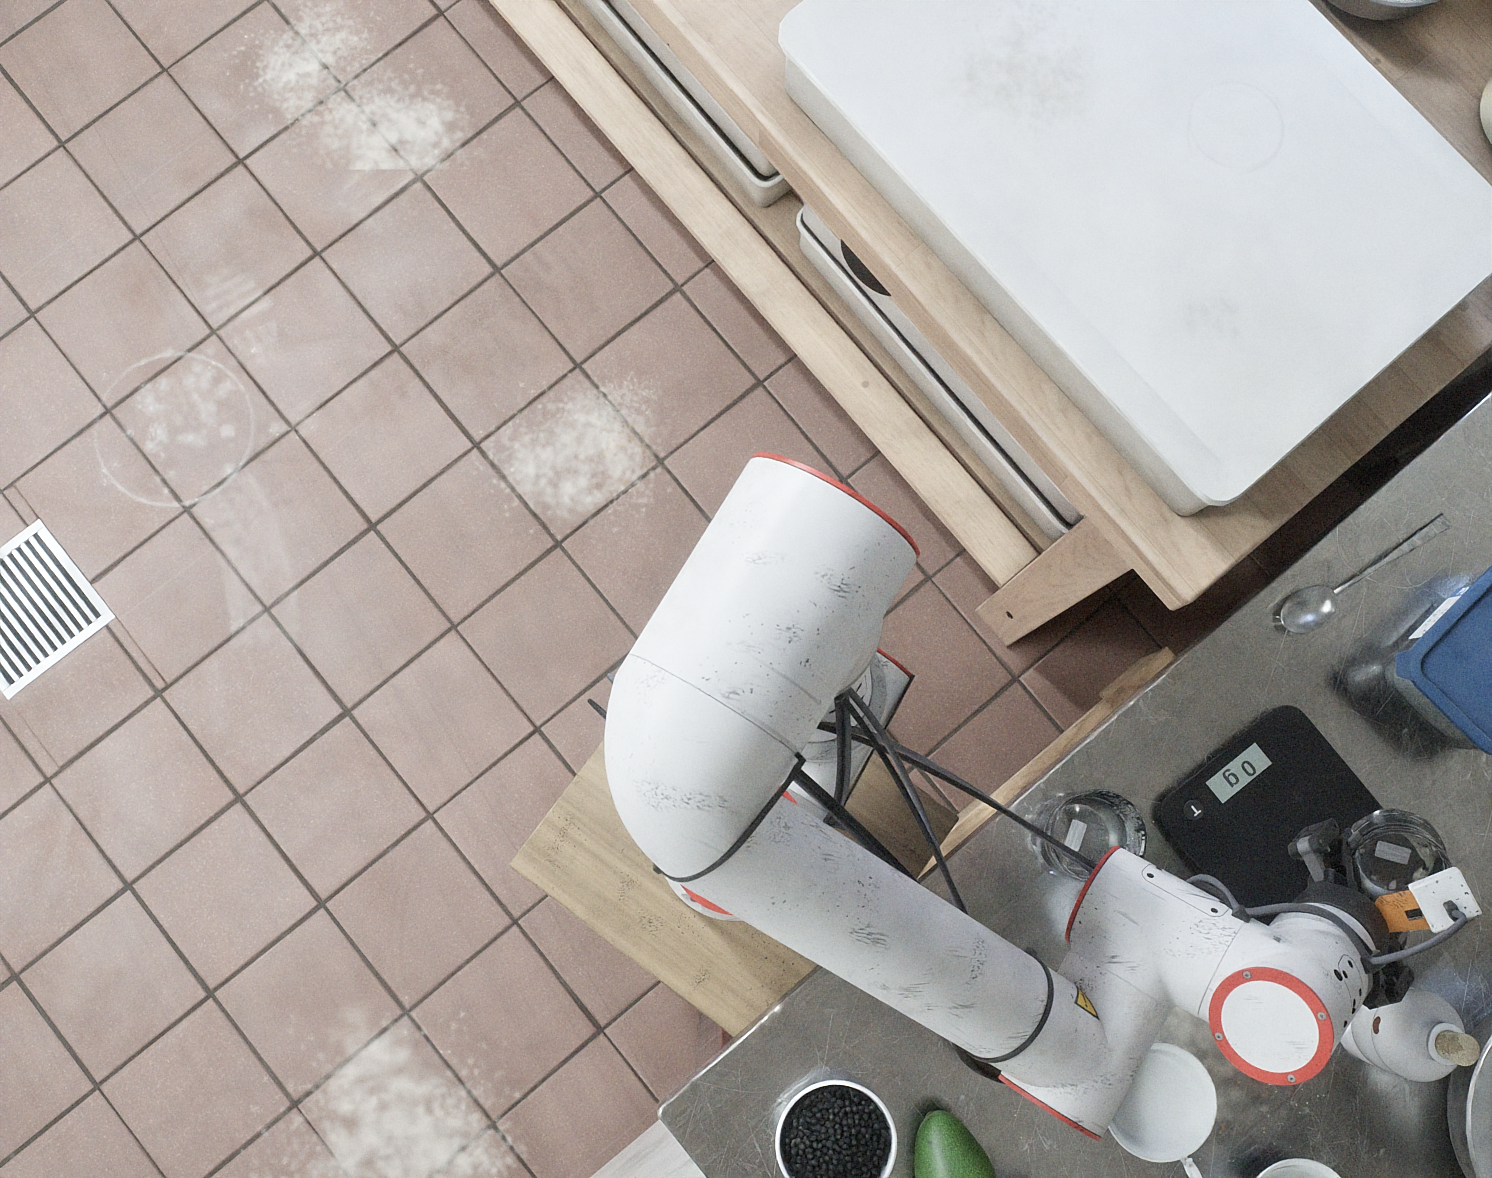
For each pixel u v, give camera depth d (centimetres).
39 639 225.0
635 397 232.4
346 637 225.8
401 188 237.4
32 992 216.9
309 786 222.1
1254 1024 96.4
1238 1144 131.2
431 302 234.3
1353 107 133.9
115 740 222.8
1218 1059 132.3
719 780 80.6
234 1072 215.4
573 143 238.9
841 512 81.8
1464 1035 117.2
